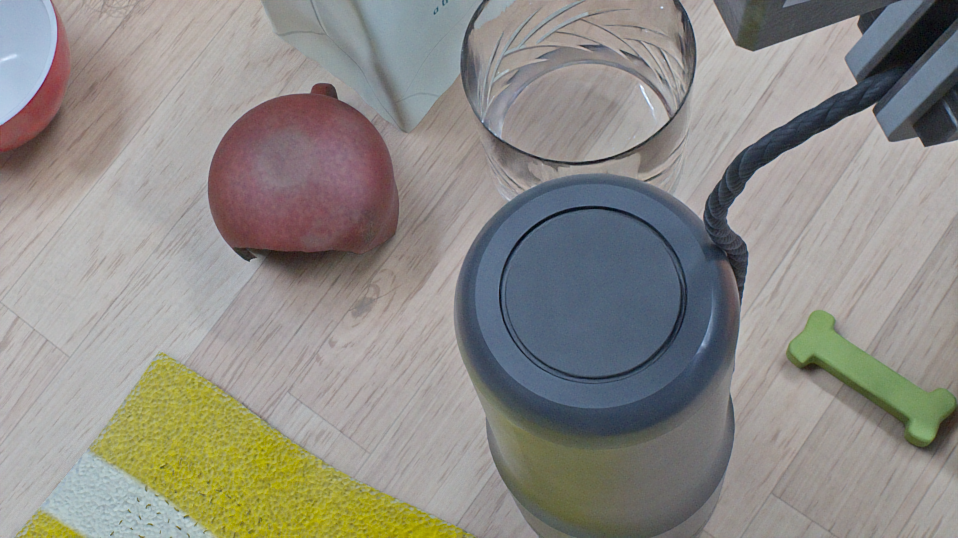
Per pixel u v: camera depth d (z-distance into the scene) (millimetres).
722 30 596
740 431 534
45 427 594
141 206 623
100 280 614
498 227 352
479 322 343
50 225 629
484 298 345
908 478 516
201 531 559
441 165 600
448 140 604
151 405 582
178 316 600
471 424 557
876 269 546
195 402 579
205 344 593
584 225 347
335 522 549
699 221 346
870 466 520
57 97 613
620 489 389
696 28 599
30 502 583
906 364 531
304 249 545
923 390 516
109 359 599
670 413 332
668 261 339
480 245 352
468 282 349
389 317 580
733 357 344
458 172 597
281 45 638
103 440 581
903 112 267
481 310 344
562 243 346
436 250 587
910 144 561
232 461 566
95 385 596
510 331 342
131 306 606
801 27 159
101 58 656
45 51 651
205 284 603
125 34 658
